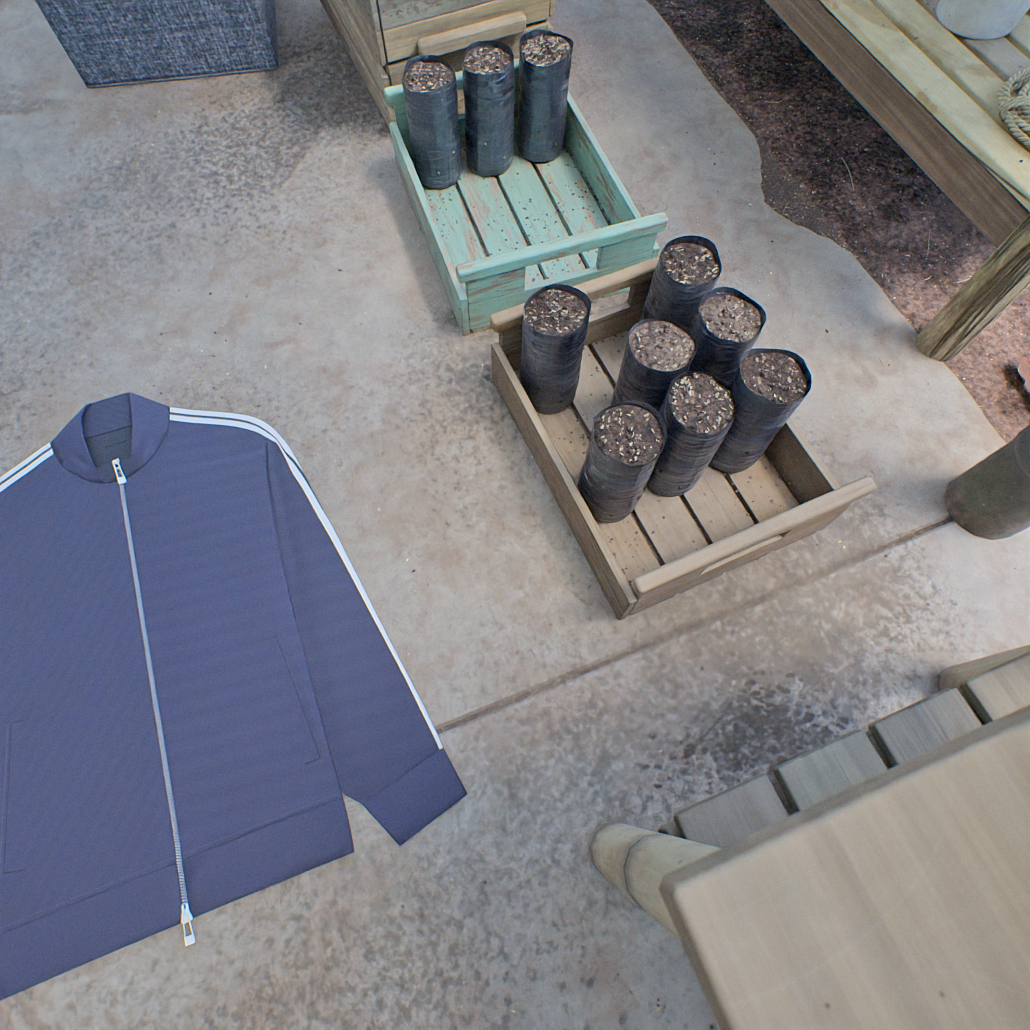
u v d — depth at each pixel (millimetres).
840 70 1033
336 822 751
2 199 1167
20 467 940
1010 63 939
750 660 834
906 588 872
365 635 840
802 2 1058
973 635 846
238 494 918
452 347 1034
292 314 1062
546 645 842
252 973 698
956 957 186
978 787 204
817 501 768
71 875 730
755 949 187
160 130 1242
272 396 997
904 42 961
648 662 833
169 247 1122
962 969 185
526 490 932
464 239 1113
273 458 949
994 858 196
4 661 822
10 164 1203
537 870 737
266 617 846
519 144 1174
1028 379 1006
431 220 1032
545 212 1139
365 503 924
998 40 960
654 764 783
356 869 737
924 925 189
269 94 1284
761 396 765
